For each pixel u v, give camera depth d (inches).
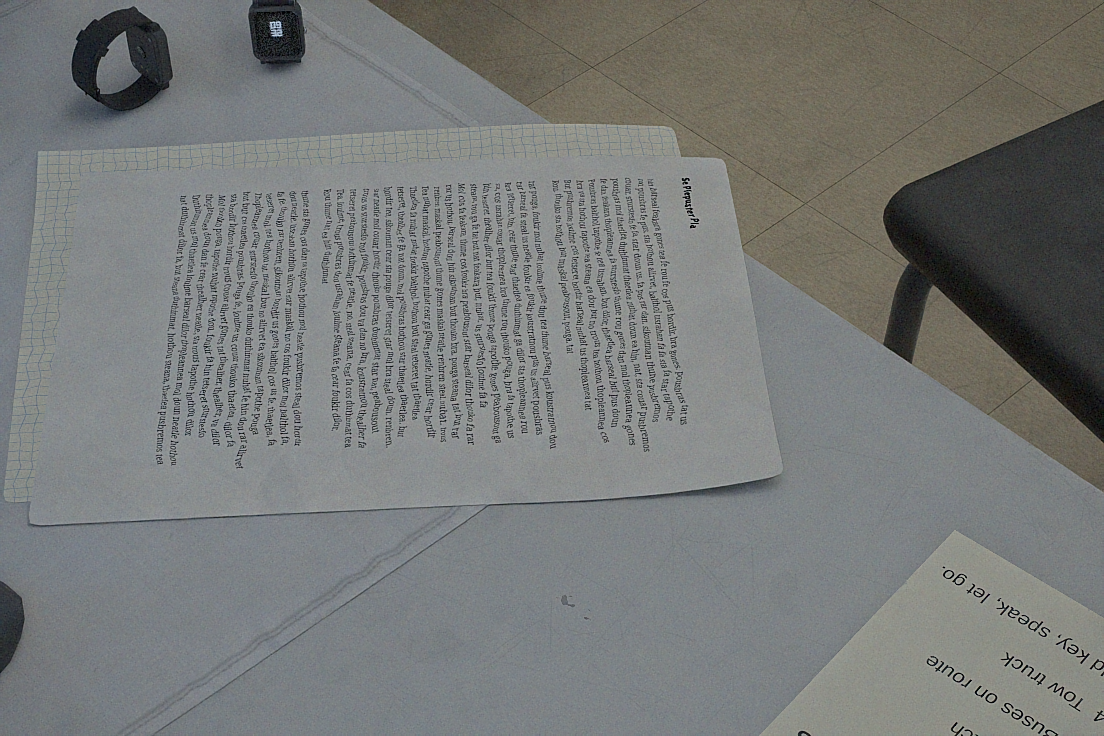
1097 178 52.80
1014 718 29.43
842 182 82.39
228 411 33.71
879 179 82.49
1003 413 73.55
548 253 36.30
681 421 33.50
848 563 31.49
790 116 85.32
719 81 86.98
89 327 35.10
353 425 33.47
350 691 29.92
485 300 35.48
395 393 33.96
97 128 38.89
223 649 30.43
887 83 86.79
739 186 82.27
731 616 30.81
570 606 30.96
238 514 32.18
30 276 36.03
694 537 31.87
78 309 35.41
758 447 32.95
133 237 36.68
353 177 37.75
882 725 29.36
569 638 30.55
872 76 87.13
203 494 32.47
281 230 36.78
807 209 81.27
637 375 34.19
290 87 39.71
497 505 32.36
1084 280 50.17
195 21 41.22
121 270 36.09
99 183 37.62
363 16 41.34
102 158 37.99
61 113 39.22
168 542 31.86
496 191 37.46
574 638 30.55
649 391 33.94
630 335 34.85
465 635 30.61
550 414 33.59
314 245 36.50
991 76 87.06
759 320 35.19
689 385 34.04
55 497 32.46
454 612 30.90
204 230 36.79
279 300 35.52
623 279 35.81
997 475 32.70
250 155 38.12
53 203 37.35
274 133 38.75
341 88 39.68
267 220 36.97
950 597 30.95
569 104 86.00
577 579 31.32
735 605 30.95
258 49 39.55
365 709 29.70
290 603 31.01
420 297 35.55
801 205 81.44
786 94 86.33
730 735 29.34
